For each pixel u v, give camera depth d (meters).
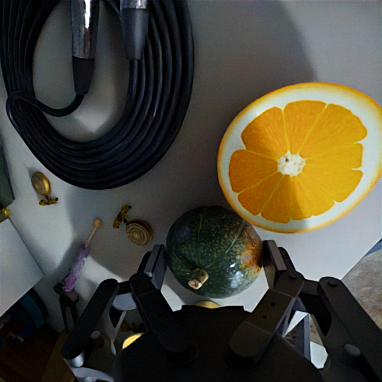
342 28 0.093
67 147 0.210
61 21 0.149
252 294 0.206
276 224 0.121
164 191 0.193
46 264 0.378
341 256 0.147
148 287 0.133
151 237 0.222
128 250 0.256
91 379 0.109
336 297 0.095
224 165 0.116
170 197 0.193
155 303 0.116
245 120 0.100
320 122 0.088
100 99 0.172
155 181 0.191
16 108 0.210
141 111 0.156
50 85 0.185
